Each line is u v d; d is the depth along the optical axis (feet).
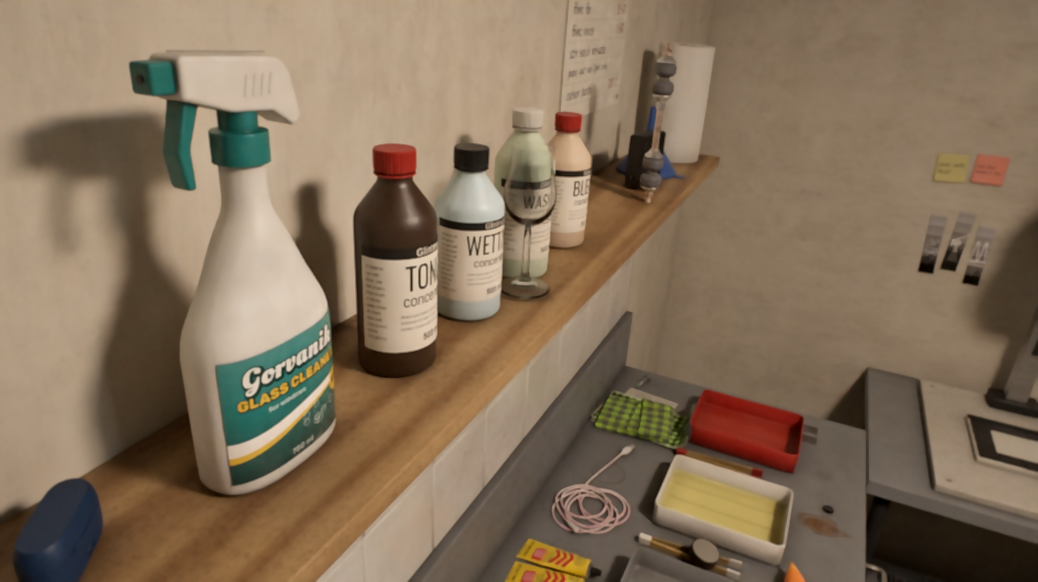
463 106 2.594
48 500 1.220
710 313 7.469
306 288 1.438
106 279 1.410
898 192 6.276
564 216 2.857
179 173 1.163
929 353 6.630
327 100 1.903
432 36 2.303
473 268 2.152
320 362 1.505
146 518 1.349
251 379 1.329
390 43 2.104
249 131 1.249
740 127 6.684
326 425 1.579
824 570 3.918
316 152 1.909
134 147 1.403
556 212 2.853
